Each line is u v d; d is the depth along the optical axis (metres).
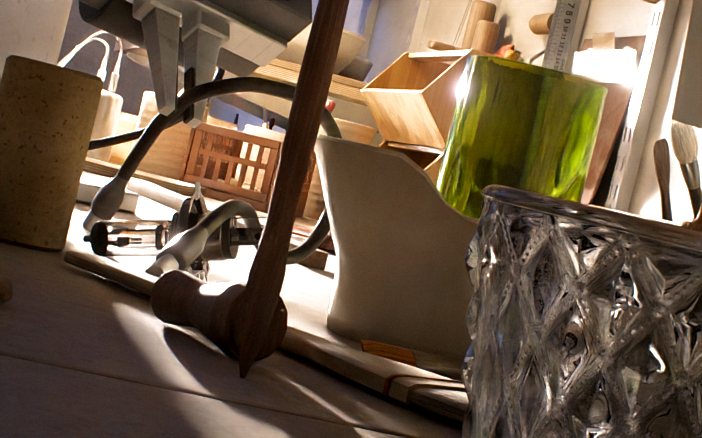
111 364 0.410
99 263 0.604
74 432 0.312
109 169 1.627
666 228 0.292
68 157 0.663
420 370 0.501
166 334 0.498
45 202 0.659
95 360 0.410
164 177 1.715
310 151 0.441
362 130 1.923
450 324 0.612
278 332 0.483
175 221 0.692
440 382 0.481
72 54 1.933
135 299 0.574
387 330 0.614
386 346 0.540
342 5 0.439
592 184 1.627
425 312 0.611
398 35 2.601
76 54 4.379
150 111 1.892
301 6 0.797
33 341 0.415
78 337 0.443
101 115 1.873
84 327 0.466
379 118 2.063
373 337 0.617
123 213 1.074
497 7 2.132
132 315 0.524
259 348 0.448
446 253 0.601
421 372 0.495
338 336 0.624
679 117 1.137
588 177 1.643
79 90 0.660
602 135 1.650
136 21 0.785
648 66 1.591
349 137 1.918
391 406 0.464
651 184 1.557
